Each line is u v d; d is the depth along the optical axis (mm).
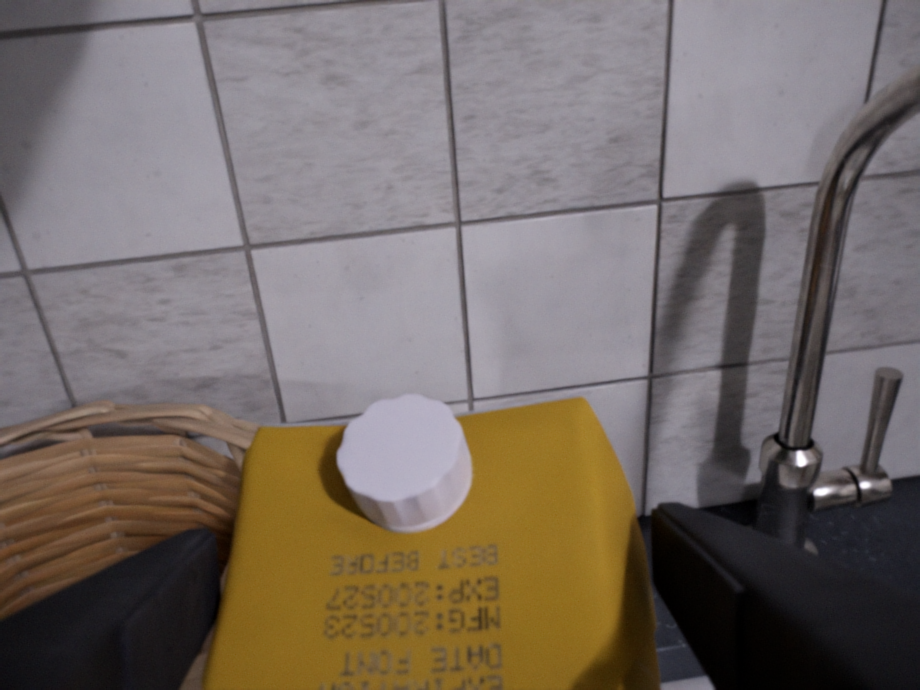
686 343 556
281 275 491
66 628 93
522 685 111
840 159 425
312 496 135
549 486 127
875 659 75
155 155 448
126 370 508
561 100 464
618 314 537
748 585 98
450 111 462
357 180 470
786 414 519
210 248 478
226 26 421
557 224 500
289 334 511
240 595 126
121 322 492
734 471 617
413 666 116
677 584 122
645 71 462
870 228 533
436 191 480
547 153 478
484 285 513
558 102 464
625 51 455
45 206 453
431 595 121
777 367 576
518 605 117
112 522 464
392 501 120
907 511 613
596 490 126
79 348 496
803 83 479
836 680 75
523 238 501
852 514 615
